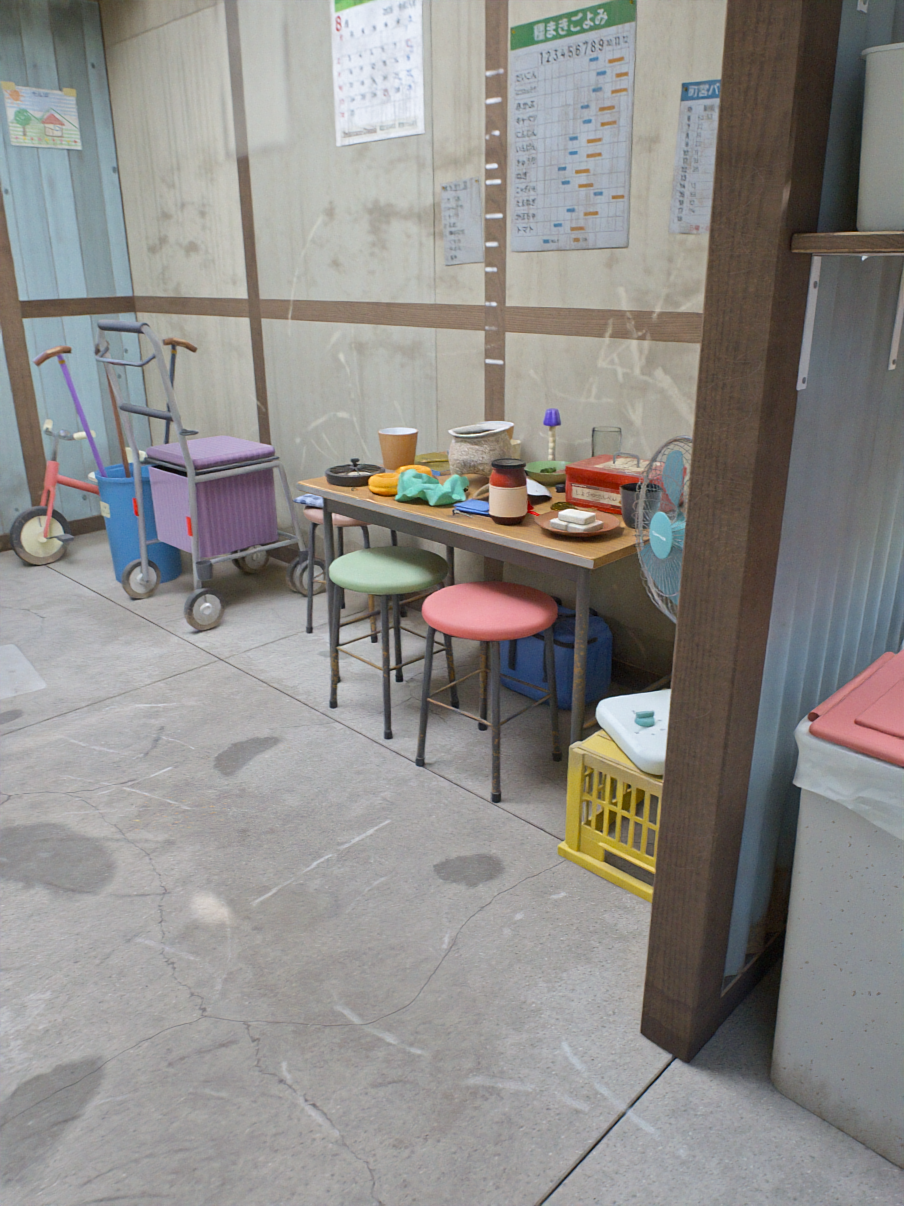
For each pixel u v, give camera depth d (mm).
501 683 2404
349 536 3107
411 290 2586
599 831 1791
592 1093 1224
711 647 1055
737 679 1051
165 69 3163
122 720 2256
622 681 2405
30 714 2290
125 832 1807
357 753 2094
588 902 1596
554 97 2086
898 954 1024
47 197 3405
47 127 3337
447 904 1595
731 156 887
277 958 1473
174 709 2310
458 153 2334
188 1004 1381
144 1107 1208
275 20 2693
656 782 1529
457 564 2752
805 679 1257
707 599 1042
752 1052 1284
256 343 3199
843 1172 1107
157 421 3876
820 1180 1098
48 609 2997
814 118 861
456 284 2458
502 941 1506
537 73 2101
